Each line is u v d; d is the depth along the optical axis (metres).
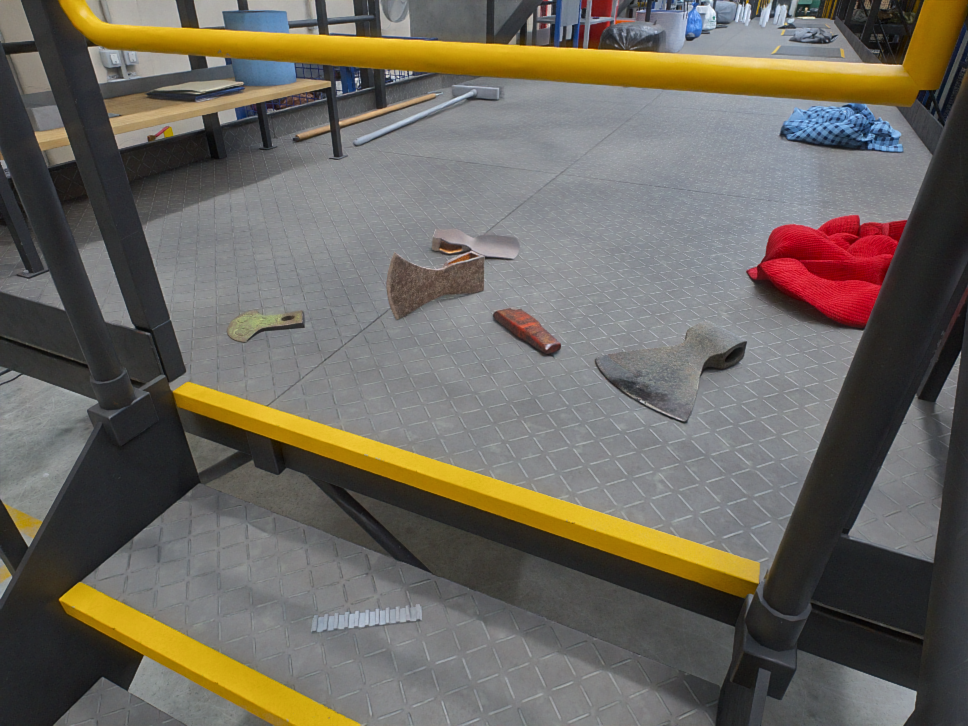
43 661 0.864
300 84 1.988
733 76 0.460
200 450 2.573
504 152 2.306
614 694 0.754
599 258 1.440
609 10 5.071
